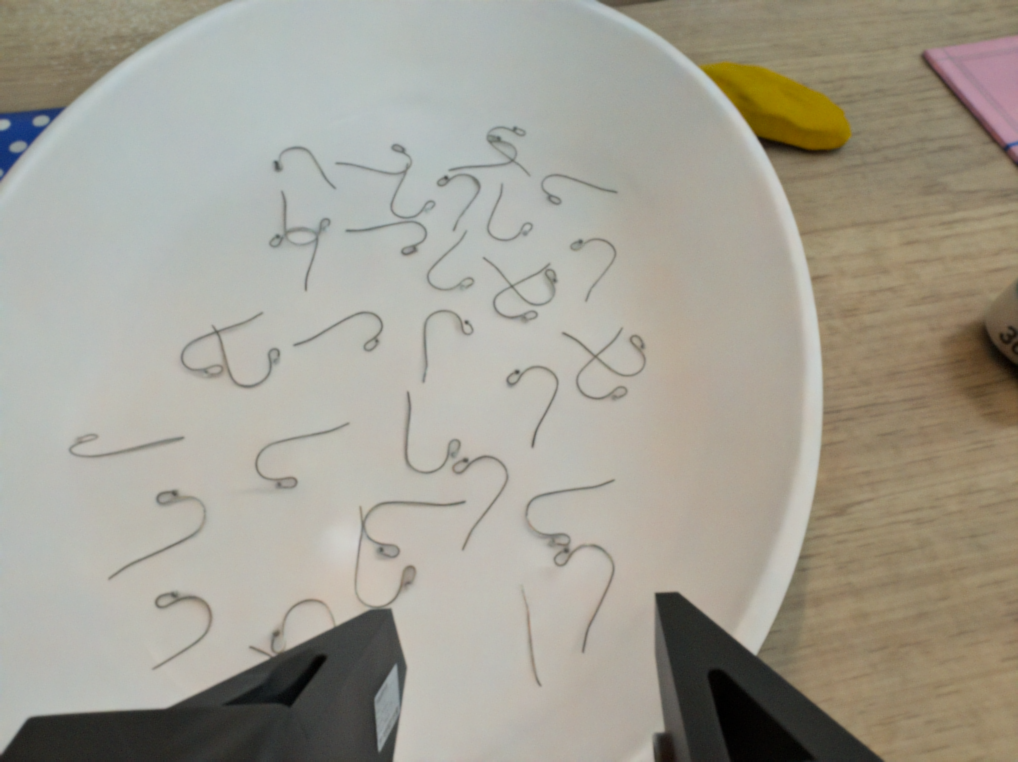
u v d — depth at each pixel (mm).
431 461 212
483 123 294
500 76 294
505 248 258
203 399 220
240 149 275
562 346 236
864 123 314
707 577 175
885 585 205
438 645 184
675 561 189
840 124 295
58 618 174
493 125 293
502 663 182
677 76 252
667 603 117
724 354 222
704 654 107
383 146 284
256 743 74
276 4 266
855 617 199
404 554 196
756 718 101
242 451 211
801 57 339
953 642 197
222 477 207
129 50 323
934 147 308
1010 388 242
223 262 249
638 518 205
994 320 243
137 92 243
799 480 166
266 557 195
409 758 169
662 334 240
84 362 222
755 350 209
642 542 201
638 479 211
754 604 151
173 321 235
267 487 206
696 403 223
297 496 204
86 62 317
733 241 232
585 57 277
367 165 278
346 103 293
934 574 207
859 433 231
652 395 227
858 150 305
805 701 99
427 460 212
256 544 197
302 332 235
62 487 199
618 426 220
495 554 197
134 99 242
